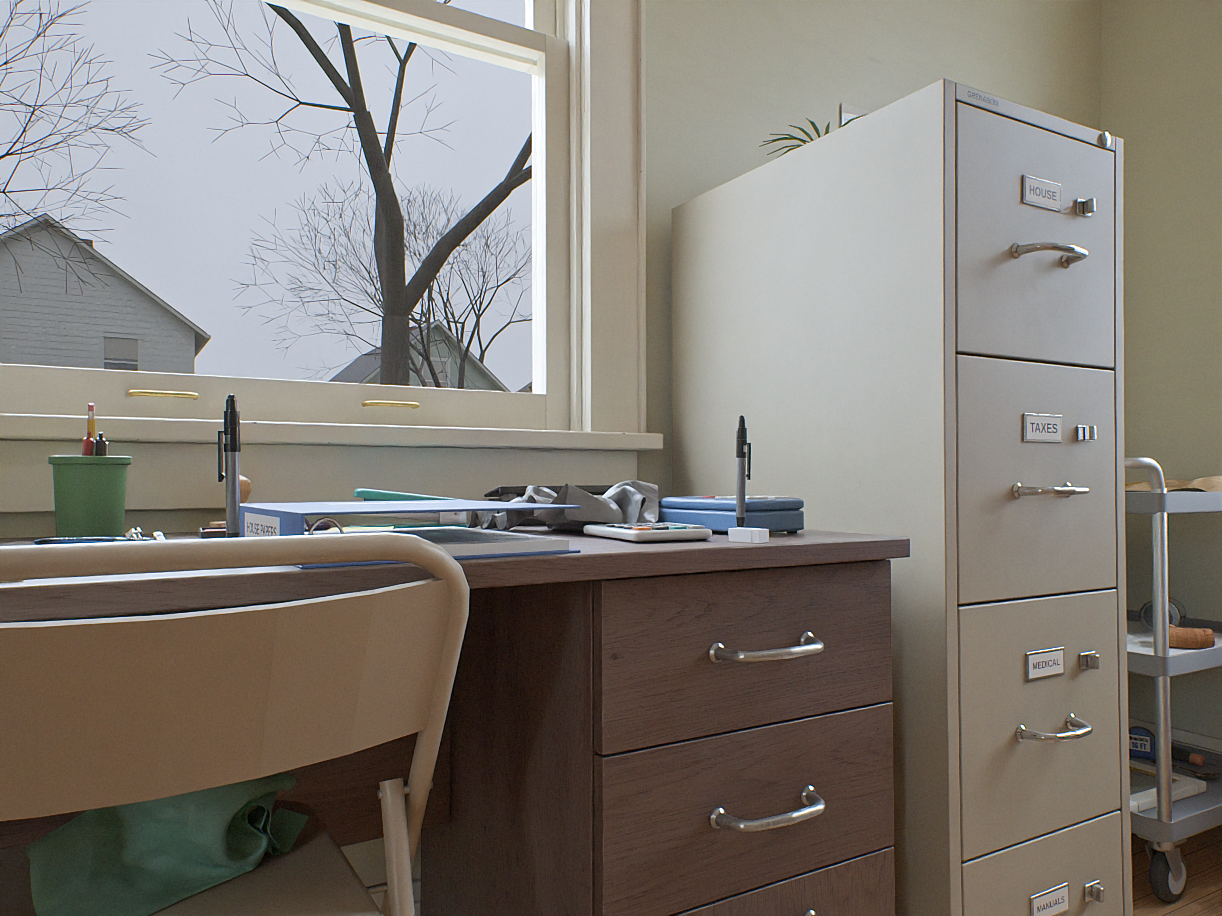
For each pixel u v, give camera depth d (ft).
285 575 2.216
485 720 3.592
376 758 3.765
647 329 5.283
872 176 3.874
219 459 2.492
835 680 3.294
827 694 3.272
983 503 3.656
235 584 2.156
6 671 1.820
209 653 2.004
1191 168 7.152
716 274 4.848
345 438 4.149
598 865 2.786
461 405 4.797
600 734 2.776
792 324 4.313
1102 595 4.092
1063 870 3.902
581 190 5.102
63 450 3.686
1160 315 7.341
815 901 3.226
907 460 3.696
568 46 5.173
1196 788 6.059
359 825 3.725
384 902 2.874
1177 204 7.238
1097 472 4.085
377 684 2.337
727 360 4.759
